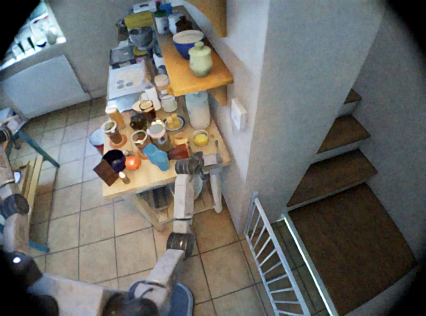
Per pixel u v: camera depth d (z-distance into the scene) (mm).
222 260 1586
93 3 2017
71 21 2072
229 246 1647
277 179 1052
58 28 2177
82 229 1772
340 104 709
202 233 1719
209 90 811
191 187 835
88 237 1727
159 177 1033
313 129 783
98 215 1849
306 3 393
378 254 1352
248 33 505
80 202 1937
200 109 1087
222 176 1629
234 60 661
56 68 2337
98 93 2878
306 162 999
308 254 1473
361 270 1304
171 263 650
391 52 1160
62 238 1722
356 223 1504
